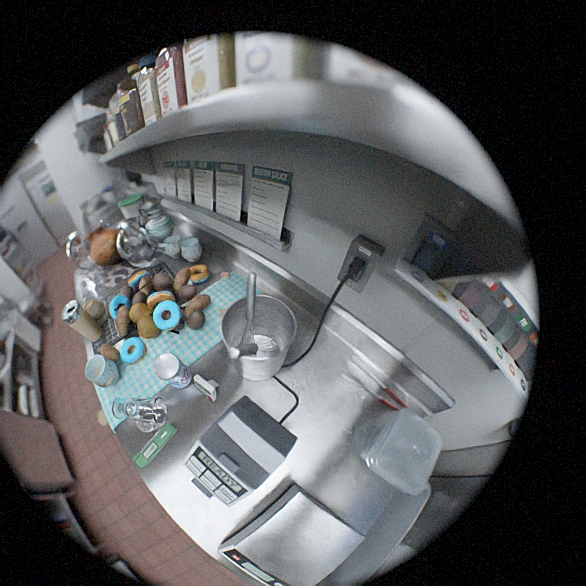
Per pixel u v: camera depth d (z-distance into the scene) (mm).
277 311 452
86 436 1013
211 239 809
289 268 606
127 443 380
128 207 975
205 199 644
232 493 248
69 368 1356
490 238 75
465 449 317
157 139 174
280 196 426
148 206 689
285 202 427
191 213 851
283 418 418
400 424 395
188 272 658
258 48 60
